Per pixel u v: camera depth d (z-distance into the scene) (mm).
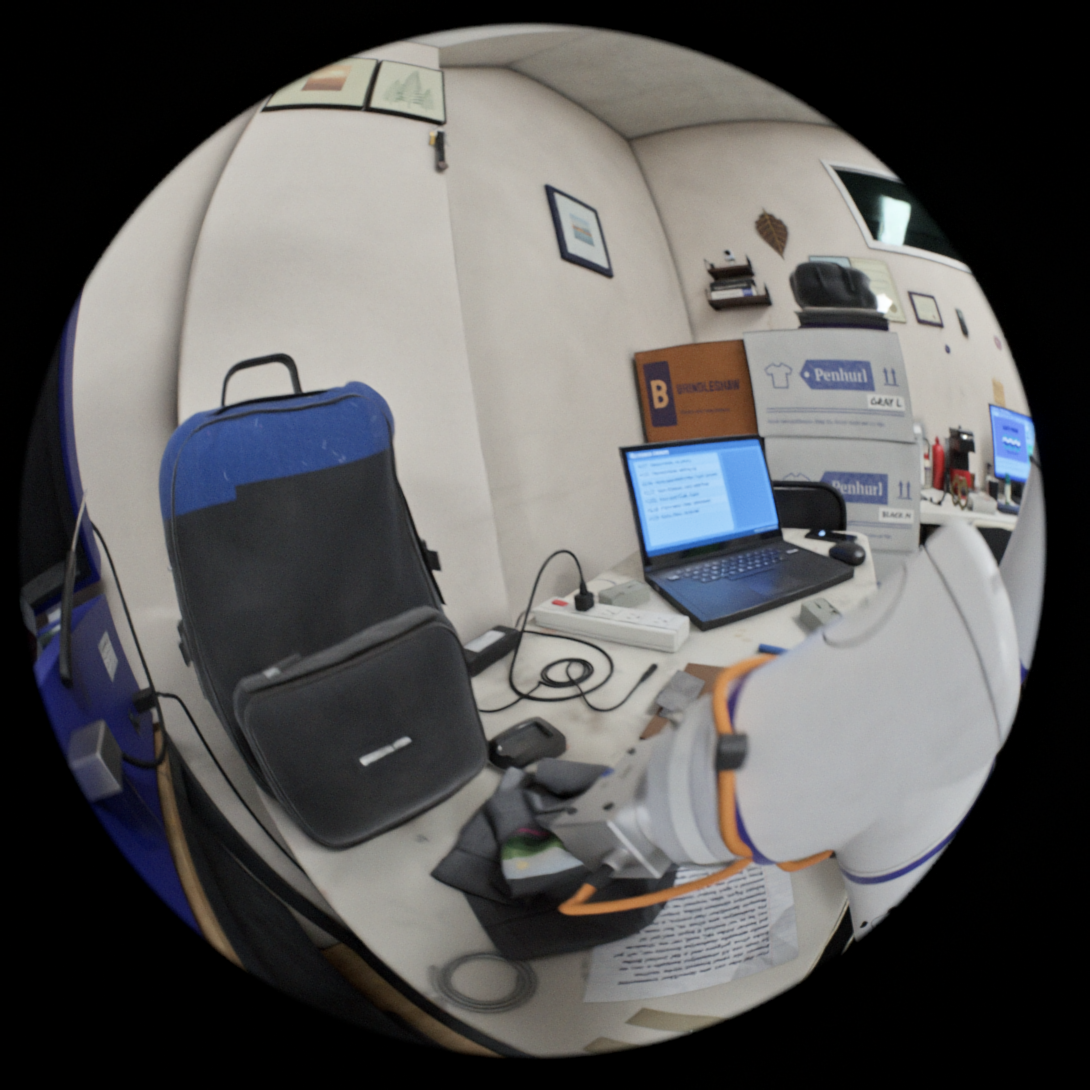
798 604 590
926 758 52
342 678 251
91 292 151
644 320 1435
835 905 108
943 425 1024
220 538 242
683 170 1415
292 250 366
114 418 302
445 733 307
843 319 810
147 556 382
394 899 215
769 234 1315
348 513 313
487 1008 104
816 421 954
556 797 327
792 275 925
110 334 244
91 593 285
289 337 400
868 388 793
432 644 297
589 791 216
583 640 627
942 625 62
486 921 197
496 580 694
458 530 631
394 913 199
